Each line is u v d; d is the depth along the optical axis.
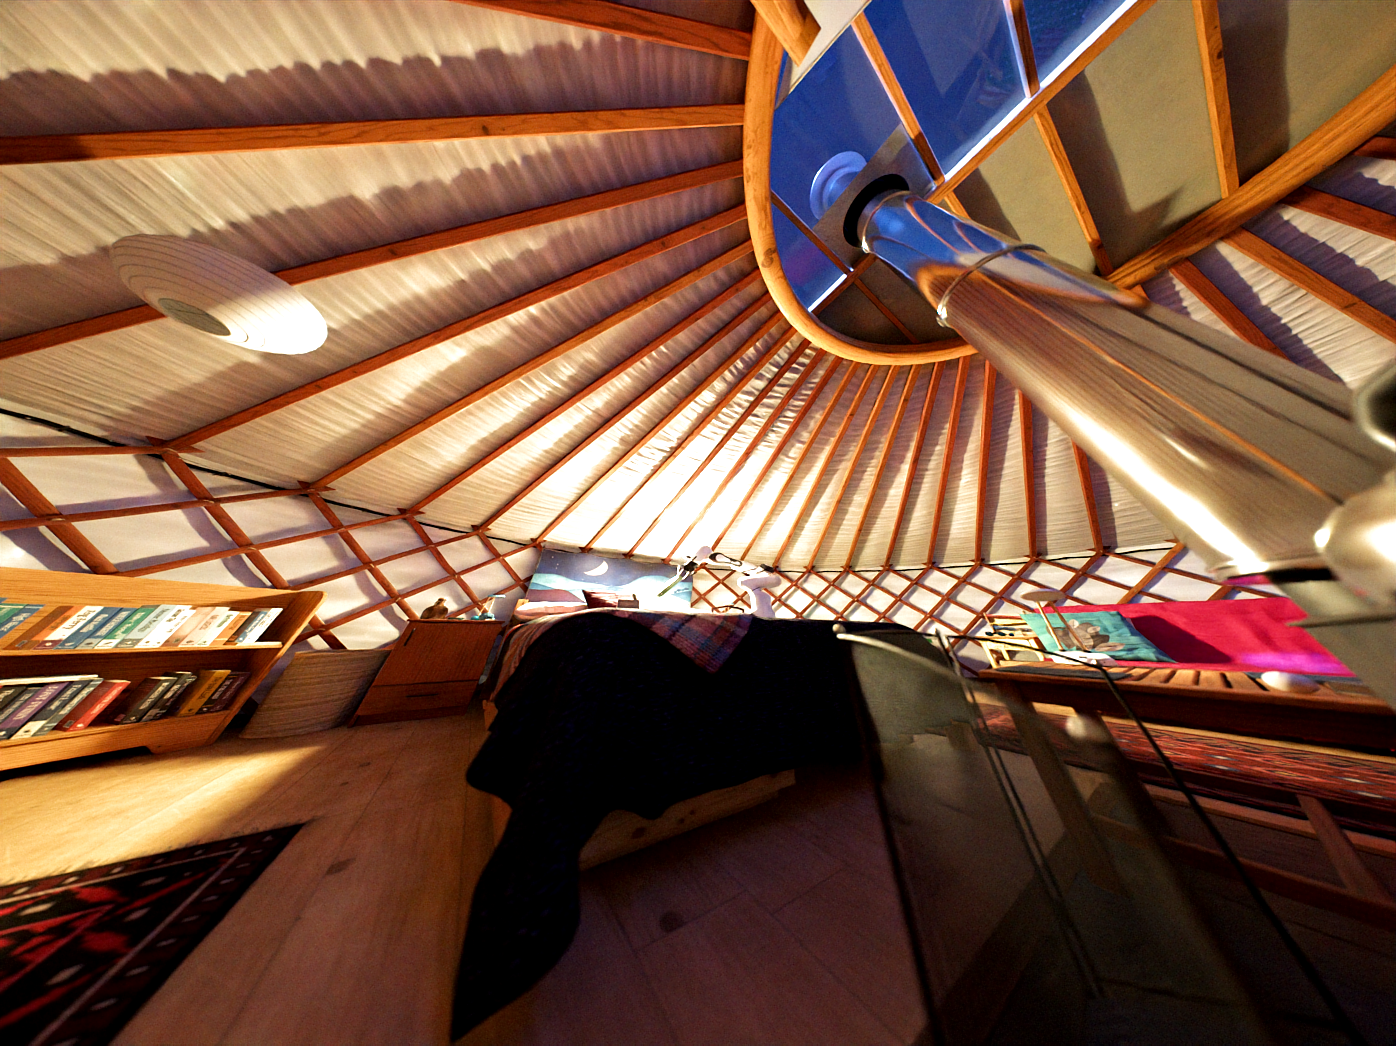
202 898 0.458
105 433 1.165
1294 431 0.333
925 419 2.059
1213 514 0.366
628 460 2.104
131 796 0.742
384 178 0.858
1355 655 0.296
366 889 0.483
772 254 1.271
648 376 1.646
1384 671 0.267
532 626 0.935
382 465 1.644
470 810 0.697
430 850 0.570
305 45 0.666
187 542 1.281
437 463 1.727
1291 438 0.332
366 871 0.519
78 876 0.496
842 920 0.438
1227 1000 0.328
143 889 0.475
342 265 0.962
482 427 1.619
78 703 0.900
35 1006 0.327
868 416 2.102
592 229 1.088
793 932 0.420
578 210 1.016
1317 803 0.573
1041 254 0.650
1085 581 2.665
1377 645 0.239
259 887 0.485
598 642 0.595
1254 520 0.338
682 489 2.413
